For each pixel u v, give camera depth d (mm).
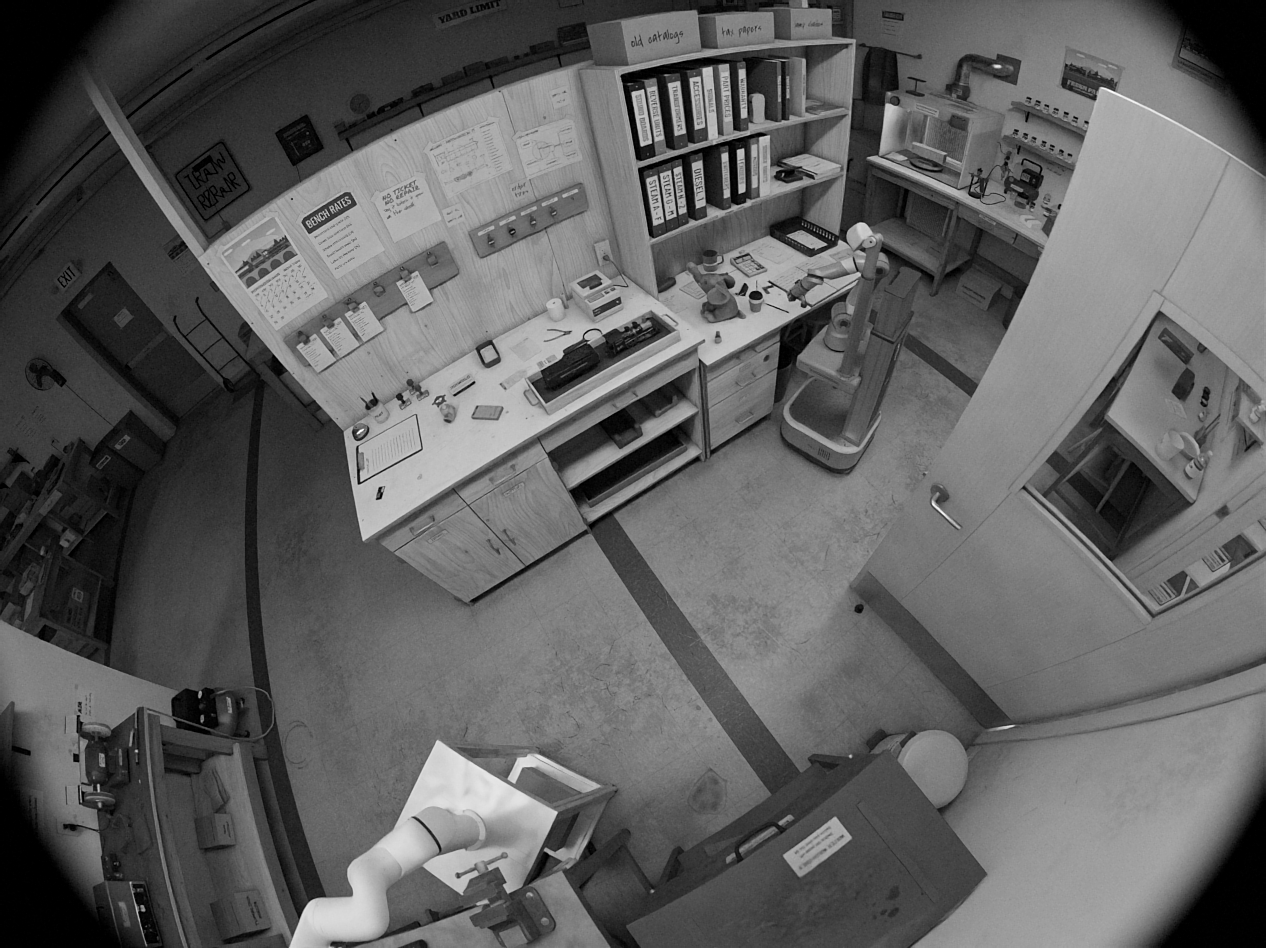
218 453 3485
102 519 3455
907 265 3299
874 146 2850
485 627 2173
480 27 3171
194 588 2601
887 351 1630
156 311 3085
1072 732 903
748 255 2254
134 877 718
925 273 3214
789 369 2463
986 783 1115
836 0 2424
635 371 1708
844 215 3527
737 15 1172
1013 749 1162
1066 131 1742
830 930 655
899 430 2427
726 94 1401
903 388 2590
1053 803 722
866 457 2368
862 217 3185
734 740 1717
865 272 1397
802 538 2180
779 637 1934
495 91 1249
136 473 3573
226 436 3610
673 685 1894
